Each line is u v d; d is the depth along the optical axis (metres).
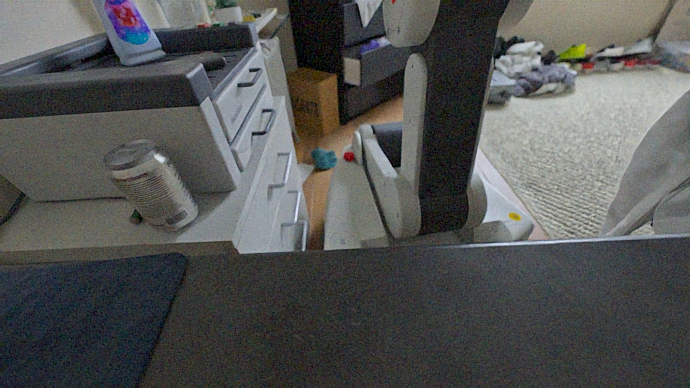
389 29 0.460
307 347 0.145
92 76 0.312
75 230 0.384
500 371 0.131
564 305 0.153
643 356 0.132
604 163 1.366
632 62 2.210
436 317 0.152
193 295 0.173
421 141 0.493
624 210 0.669
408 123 0.521
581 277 0.165
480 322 0.149
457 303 0.157
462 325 0.148
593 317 0.147
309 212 1.241
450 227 0.584
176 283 0.177
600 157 1.407
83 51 0.477
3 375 0.142
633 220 0.600
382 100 2.067
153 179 0.306
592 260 0.173
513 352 0.137
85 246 0.360
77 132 0.342
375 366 0.136
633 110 1.756
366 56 1.464
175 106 0.319
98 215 0.406
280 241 0.608
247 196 0.417
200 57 0.441
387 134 0.853
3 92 0.306
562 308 0.151
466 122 0.475
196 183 0.404
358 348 0.143
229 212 0.392
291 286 0.173
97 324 0.159
